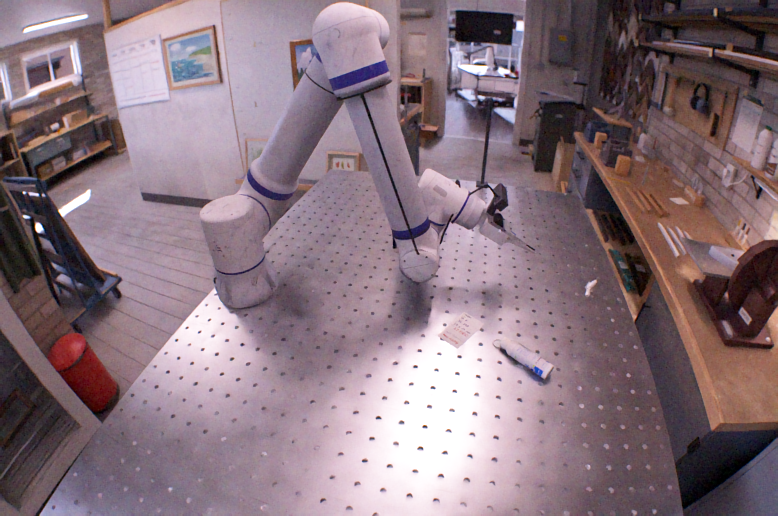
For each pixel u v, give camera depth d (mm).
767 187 881
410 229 836
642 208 1413
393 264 1160
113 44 2634
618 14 2786
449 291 1043
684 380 788
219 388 753
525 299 1002
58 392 934
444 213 968
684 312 865
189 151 3089
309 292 1048
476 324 926
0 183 967
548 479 560
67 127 4493
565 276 1086
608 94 3280
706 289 899
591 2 3541
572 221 1391
